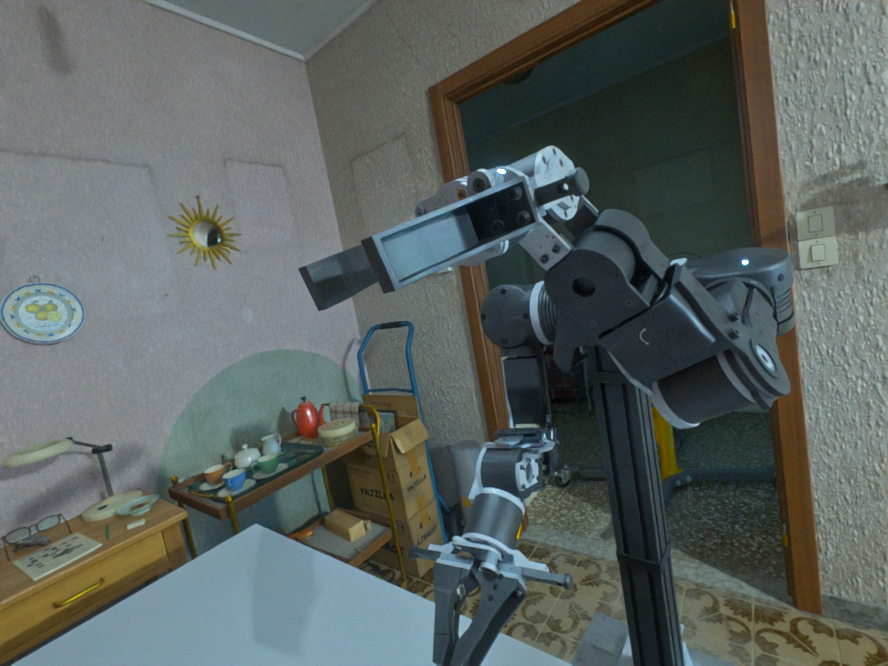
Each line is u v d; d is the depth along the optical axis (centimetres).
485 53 162.6
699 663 76.0
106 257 148.3
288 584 70.3
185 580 76.7
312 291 22.1
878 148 105.8
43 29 139.7
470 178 22.2
